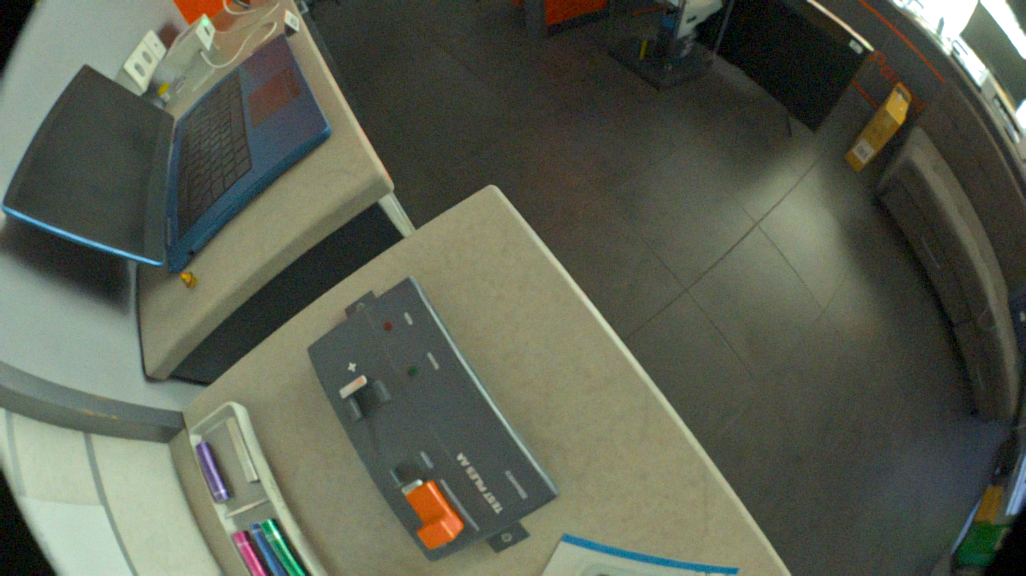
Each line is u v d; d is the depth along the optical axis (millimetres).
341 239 303
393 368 186
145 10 313
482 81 1552
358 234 313
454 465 165
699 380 1015
